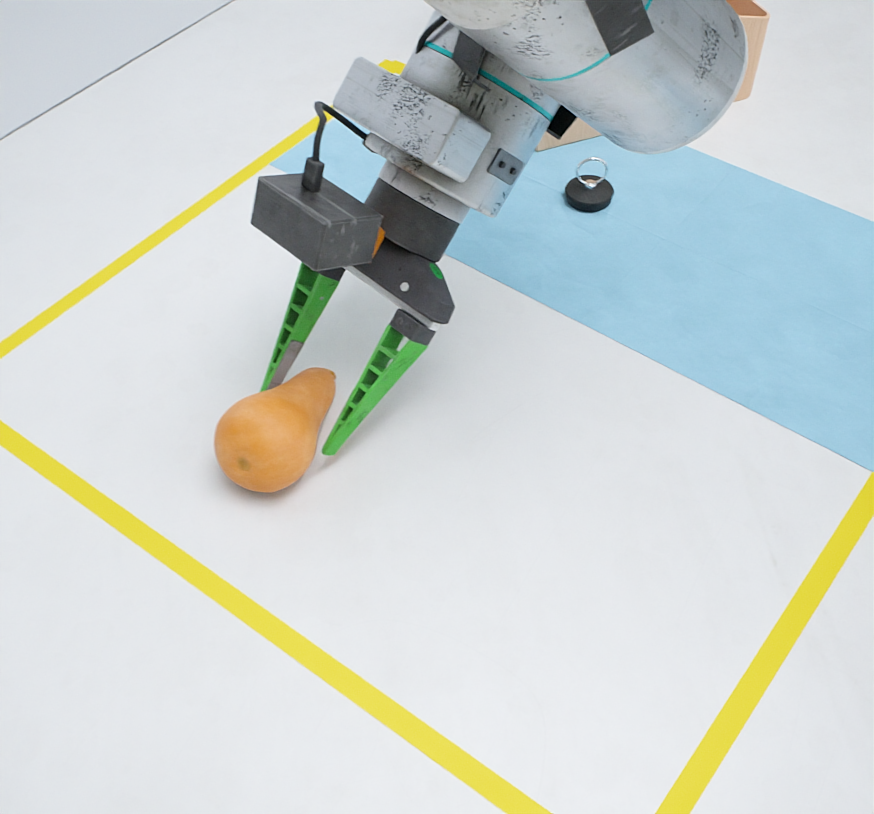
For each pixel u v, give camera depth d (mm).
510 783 583
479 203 651
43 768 596
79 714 616
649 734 600
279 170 953
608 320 817
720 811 571
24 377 794
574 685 621
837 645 633
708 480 716
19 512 712
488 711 611
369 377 692
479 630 646
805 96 1010
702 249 869
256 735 605
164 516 707
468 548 685
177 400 775
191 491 720
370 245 627
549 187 927
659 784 581
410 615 654
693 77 564
